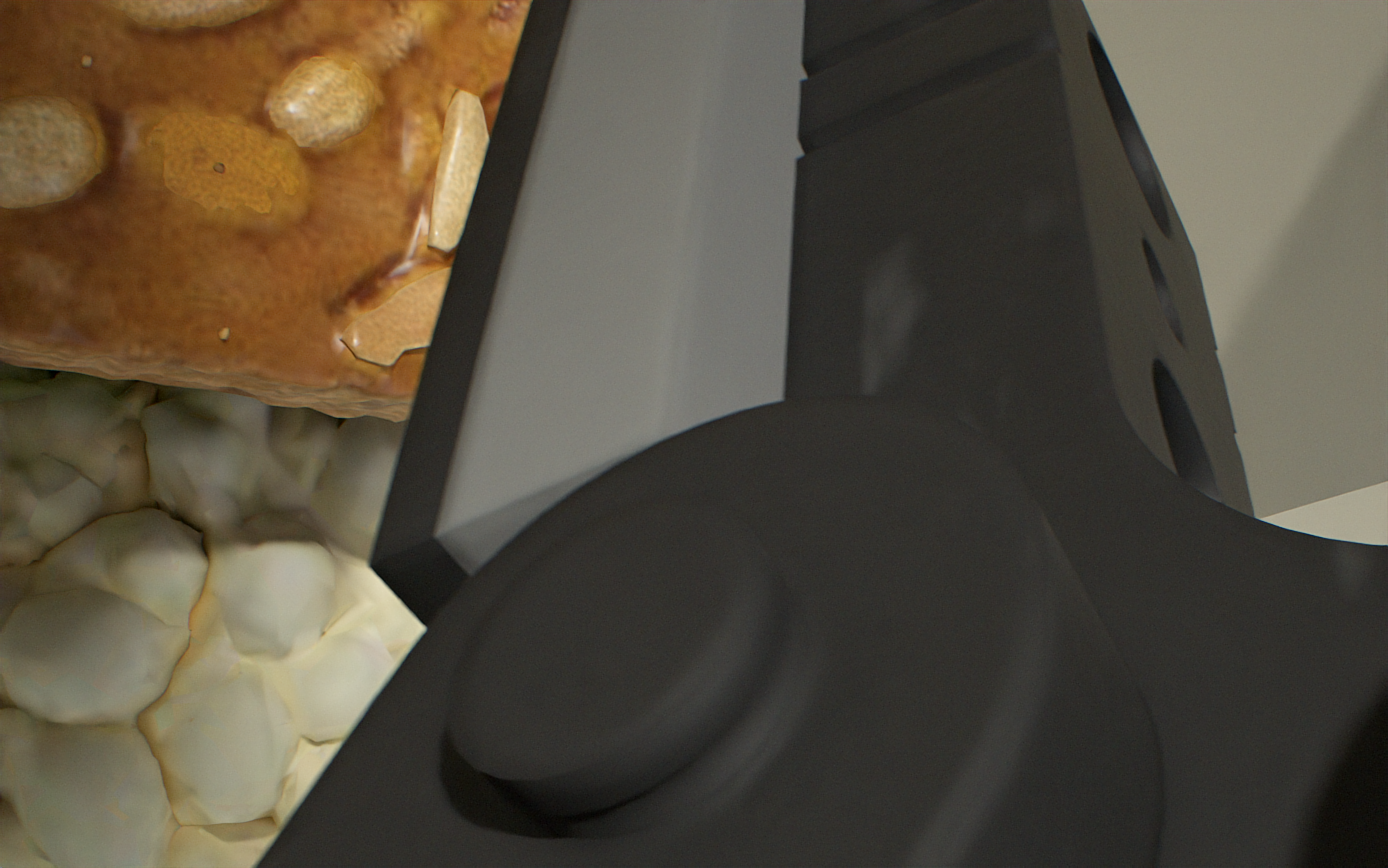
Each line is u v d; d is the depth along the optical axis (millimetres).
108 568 155
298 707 162
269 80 129
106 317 122
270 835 172
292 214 130
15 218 117
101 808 154
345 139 133
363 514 164
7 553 154
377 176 135
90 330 122
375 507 164
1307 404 354
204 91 125
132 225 123
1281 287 314
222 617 159
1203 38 249
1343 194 293
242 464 160
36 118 116
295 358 132
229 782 159
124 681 153
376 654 166
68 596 152
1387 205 300
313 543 160
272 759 160
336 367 134
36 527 155
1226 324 320
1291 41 255
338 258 133
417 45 137
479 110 139
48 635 149
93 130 119
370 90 133
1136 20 242
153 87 123
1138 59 250
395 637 166
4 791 156
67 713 153
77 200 120
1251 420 354
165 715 157
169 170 123
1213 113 265
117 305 123
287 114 129
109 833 156
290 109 129
